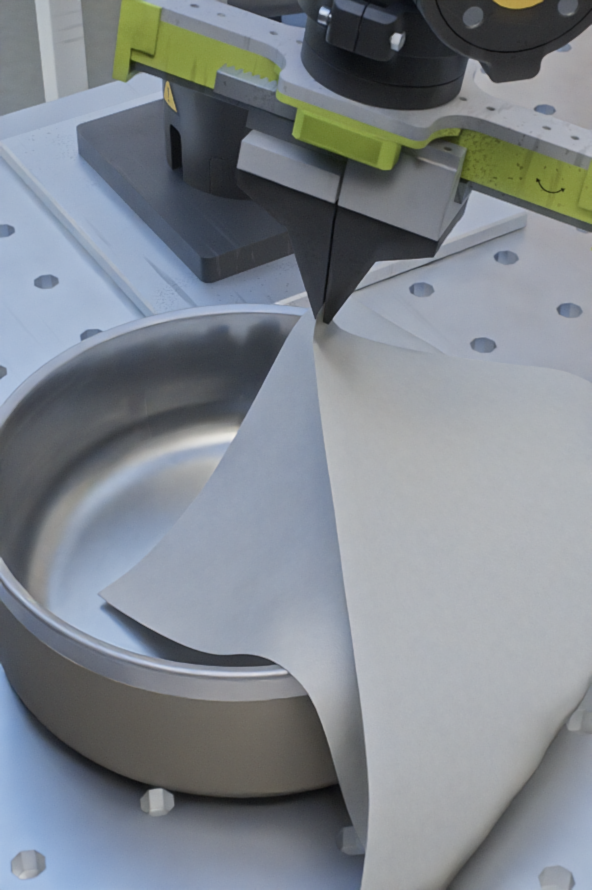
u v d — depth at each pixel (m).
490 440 0.675
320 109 0.589
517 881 0.625
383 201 0.611
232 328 0.751
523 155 0.594
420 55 0.568
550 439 0.688
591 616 0.636
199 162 0.890
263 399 0.736
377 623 0.598
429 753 0.582
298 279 0.870
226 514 0.715
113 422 0.759
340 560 0.645
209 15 0.617
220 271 0.867
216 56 0.618
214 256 0.859
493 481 0.658
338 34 0.562
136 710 0.618
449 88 0.591
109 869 0.629
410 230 0.613
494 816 0.596
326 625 0.613
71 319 0.864
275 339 0.754
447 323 0.862
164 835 0.640
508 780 0.598
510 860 0.632
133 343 0.741
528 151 0.592
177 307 0.854
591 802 0.651
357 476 0.627
